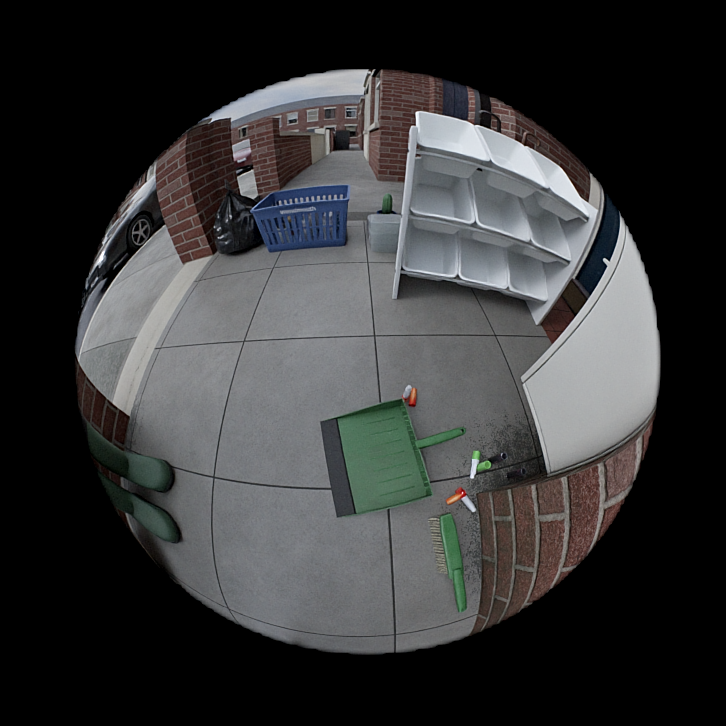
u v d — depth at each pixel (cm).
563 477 20.0
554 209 44.2
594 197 52.8
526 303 86.2
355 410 57.2
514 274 82.5
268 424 54.0
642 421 9.2
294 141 206.3
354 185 193.4
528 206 61.8
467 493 45.1
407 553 37.5
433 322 75.7
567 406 26.4
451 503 42.6
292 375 62.5
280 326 73.1
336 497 44.7
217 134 57.2
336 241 102.0
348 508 43.1
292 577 32.6
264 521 40.1
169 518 32.7
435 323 75.4
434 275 74.8
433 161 44.3
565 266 56.4
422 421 55.8
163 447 46.3
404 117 136.3
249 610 22.4
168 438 48.2
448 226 60.8
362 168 278.2
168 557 24.4
